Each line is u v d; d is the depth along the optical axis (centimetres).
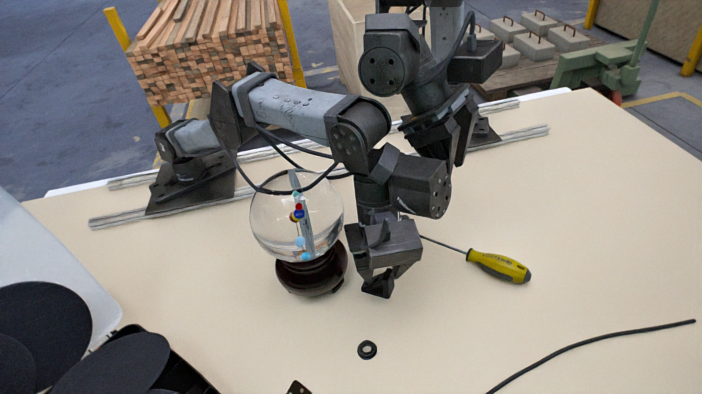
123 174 239.5
